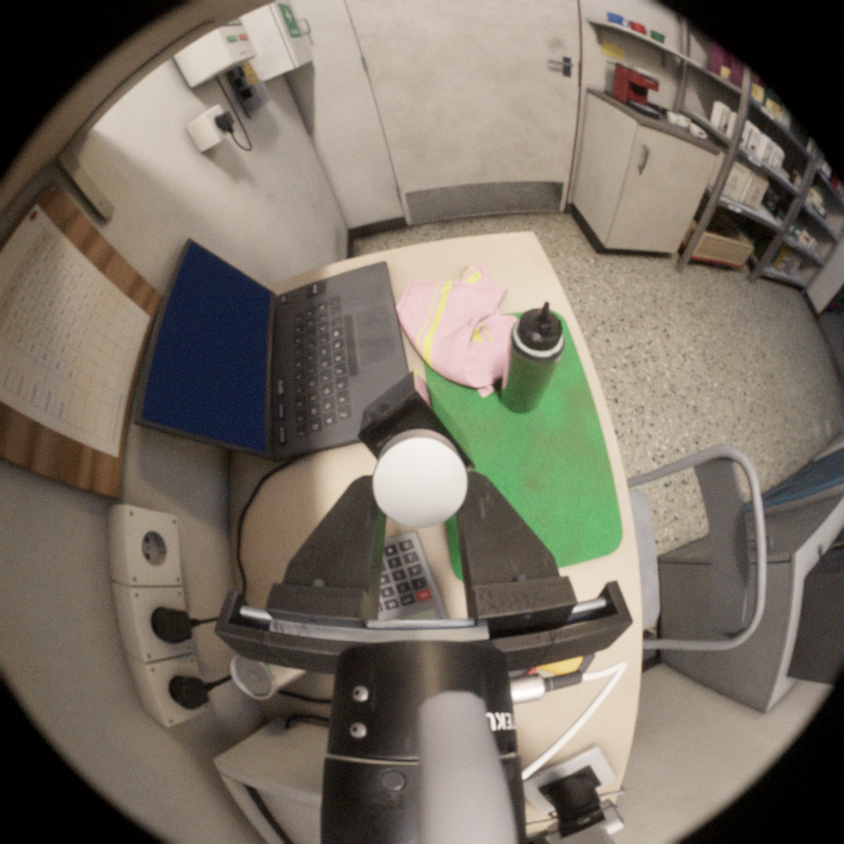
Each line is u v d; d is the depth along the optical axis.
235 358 0.441
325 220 1.203
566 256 1.442
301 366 0.509
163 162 0.273
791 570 0.271
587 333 1.291
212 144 0.355
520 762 0.051
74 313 0.179
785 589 0.273
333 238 1.308
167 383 0.320
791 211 0.499
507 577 0.111
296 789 0.162
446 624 0.101
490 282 0.528
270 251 0.713
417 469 0.138
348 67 0.670
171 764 0.123
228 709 0.291
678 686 0.544
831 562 0.170
